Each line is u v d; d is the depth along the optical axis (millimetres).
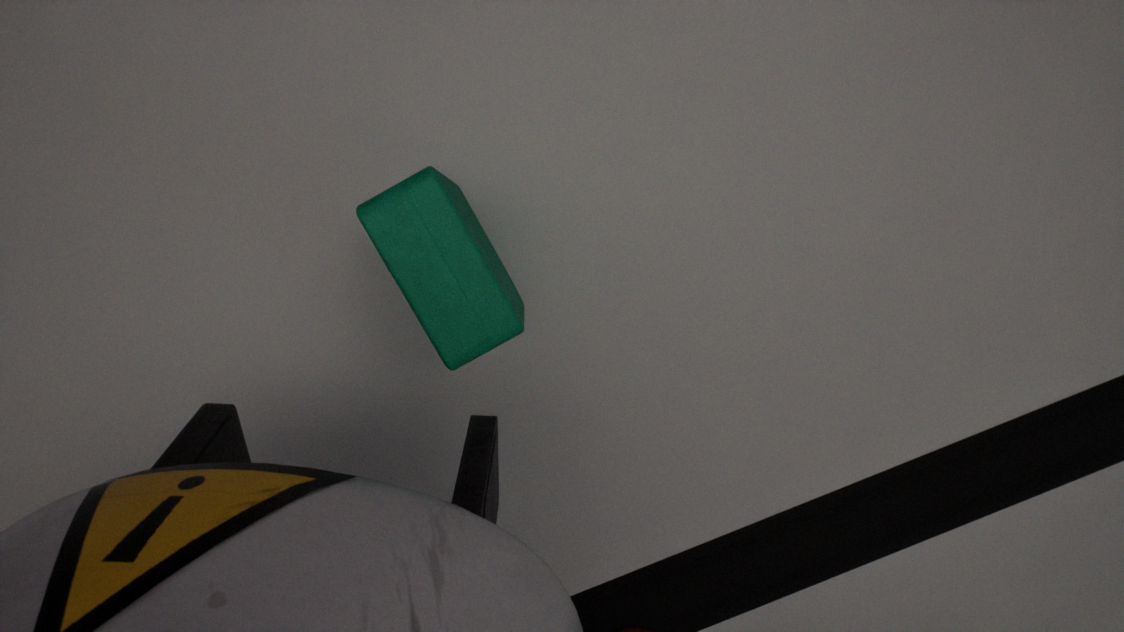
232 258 180
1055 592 205
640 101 180
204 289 181
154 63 173
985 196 188
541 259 184
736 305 189
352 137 178
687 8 178
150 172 177
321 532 58
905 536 200
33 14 170
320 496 63
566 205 183
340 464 189
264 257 181
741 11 178
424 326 131
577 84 179
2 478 185
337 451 189
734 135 183
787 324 190
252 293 182
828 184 185
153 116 175
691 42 179
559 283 185
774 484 196
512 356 187
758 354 191
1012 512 201
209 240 180
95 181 176
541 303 186
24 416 183
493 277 131
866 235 188
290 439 188
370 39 175
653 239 185
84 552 55
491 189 181
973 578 203
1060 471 199
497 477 100
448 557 61
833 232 187
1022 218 189
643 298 187
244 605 51
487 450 90
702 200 184
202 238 179
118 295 180
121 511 59
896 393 194
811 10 179
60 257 178
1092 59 184
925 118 184
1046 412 197
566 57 178
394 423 188
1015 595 204
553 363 188
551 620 64
